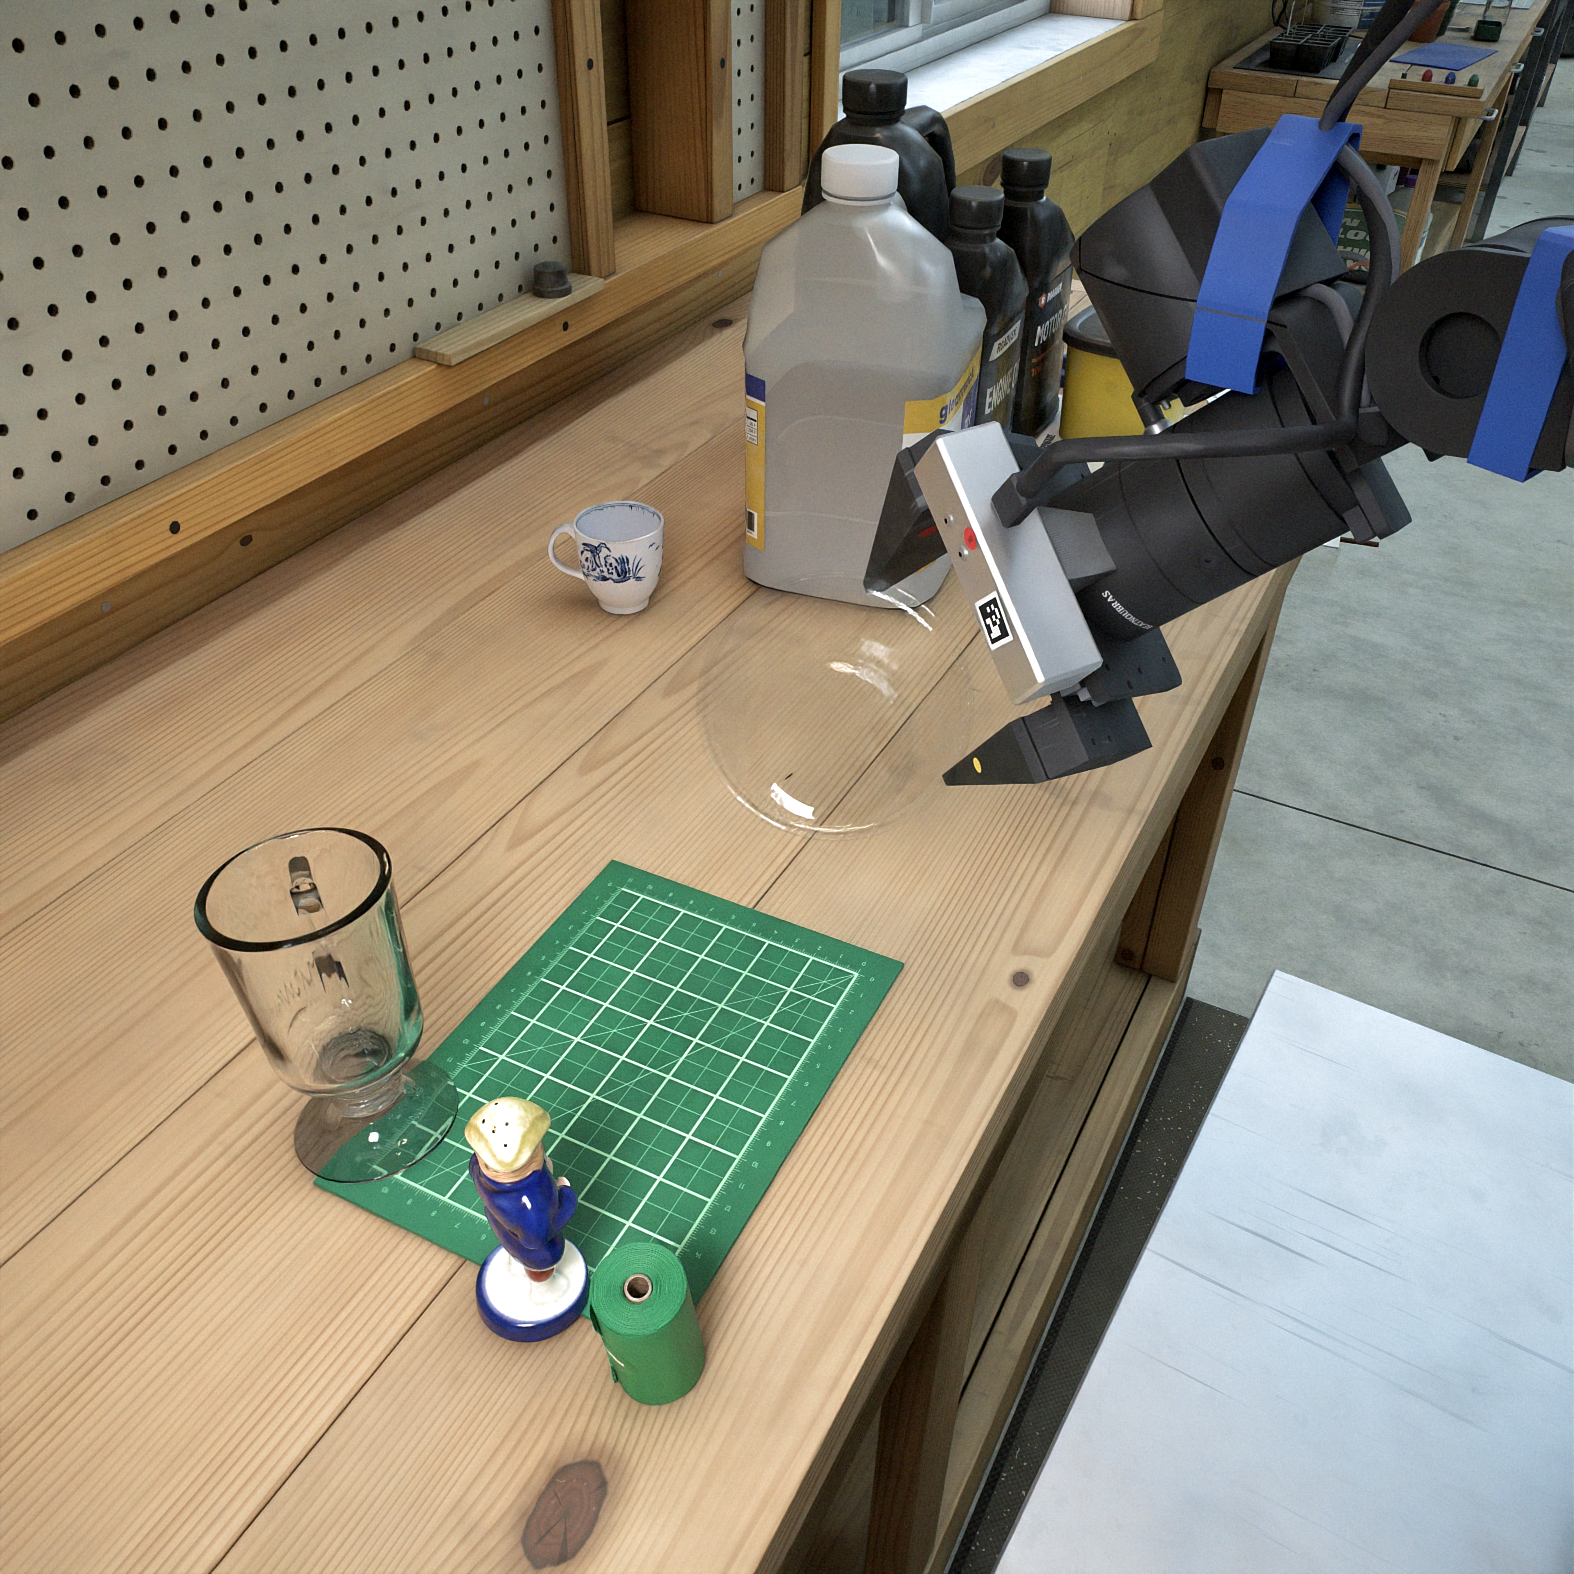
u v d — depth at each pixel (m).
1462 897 2.280
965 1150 0.623
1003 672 0.463
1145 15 2.547
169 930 0.724
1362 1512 0.526
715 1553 0.484
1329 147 0.435
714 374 1.348
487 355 1.065
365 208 0.943
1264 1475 0.536
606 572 0.952
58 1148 0.614
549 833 0.793
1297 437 0.387
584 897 0.746
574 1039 0.667
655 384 1.325
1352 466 0.433
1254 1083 0.691
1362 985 2.116
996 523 0.452
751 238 1.367
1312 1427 0.552
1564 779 2.542
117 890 0.748
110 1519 0.490
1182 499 0.469
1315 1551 0.514
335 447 0.951
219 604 0.987
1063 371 1.334
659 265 1.237
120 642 0.933
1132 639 0.519
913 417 0.905
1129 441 0.398
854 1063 0.662
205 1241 0.579
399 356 1.014
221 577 0.994
